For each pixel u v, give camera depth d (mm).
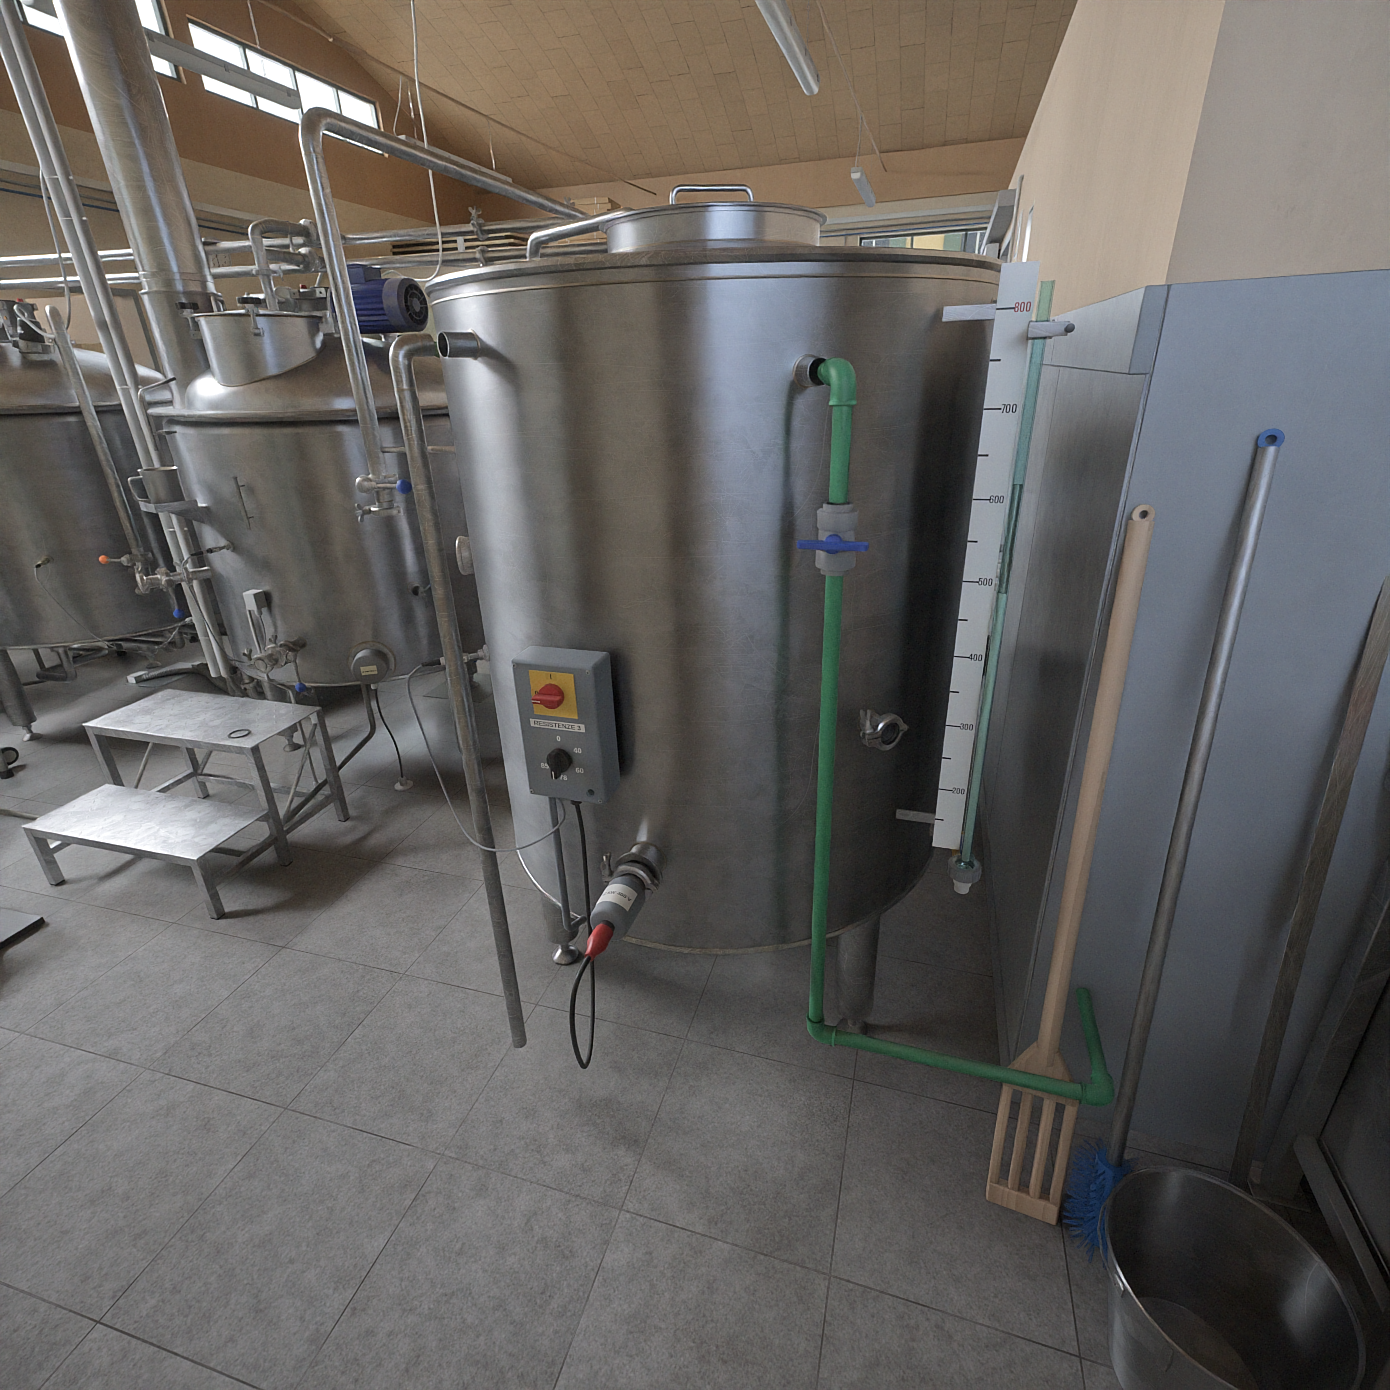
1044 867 1415
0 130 5533
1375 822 1188
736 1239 1387
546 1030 1826
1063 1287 1308
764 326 1019
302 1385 1217
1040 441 2043
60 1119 1661
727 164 9688
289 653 2434
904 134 8924
